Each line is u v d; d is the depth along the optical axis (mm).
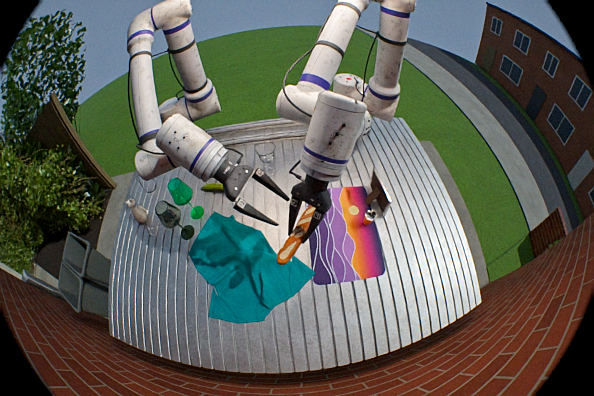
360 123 361
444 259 714
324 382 541
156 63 6063
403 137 1147
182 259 768
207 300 678
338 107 334
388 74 704
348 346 572
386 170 1000
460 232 770
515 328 192
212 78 3862
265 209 913
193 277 725
